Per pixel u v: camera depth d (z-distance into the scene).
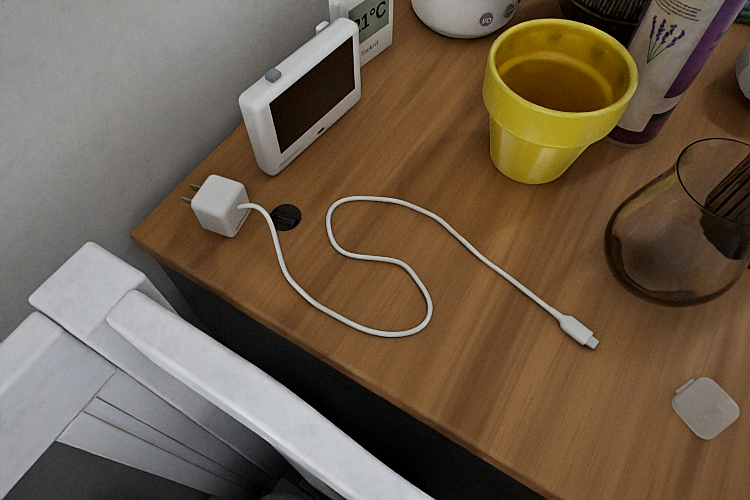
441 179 0.425
